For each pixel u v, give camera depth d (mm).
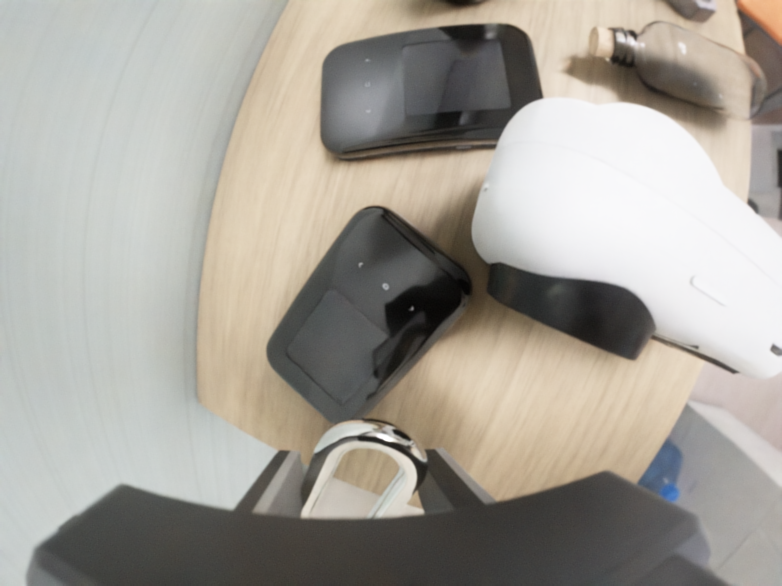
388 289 130
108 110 72
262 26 130
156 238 126
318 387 144
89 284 90
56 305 72
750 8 246
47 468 59
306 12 132
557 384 138
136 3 54
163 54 83
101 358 101
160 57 83
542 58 117
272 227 153
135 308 122
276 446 175
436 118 117
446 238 139
